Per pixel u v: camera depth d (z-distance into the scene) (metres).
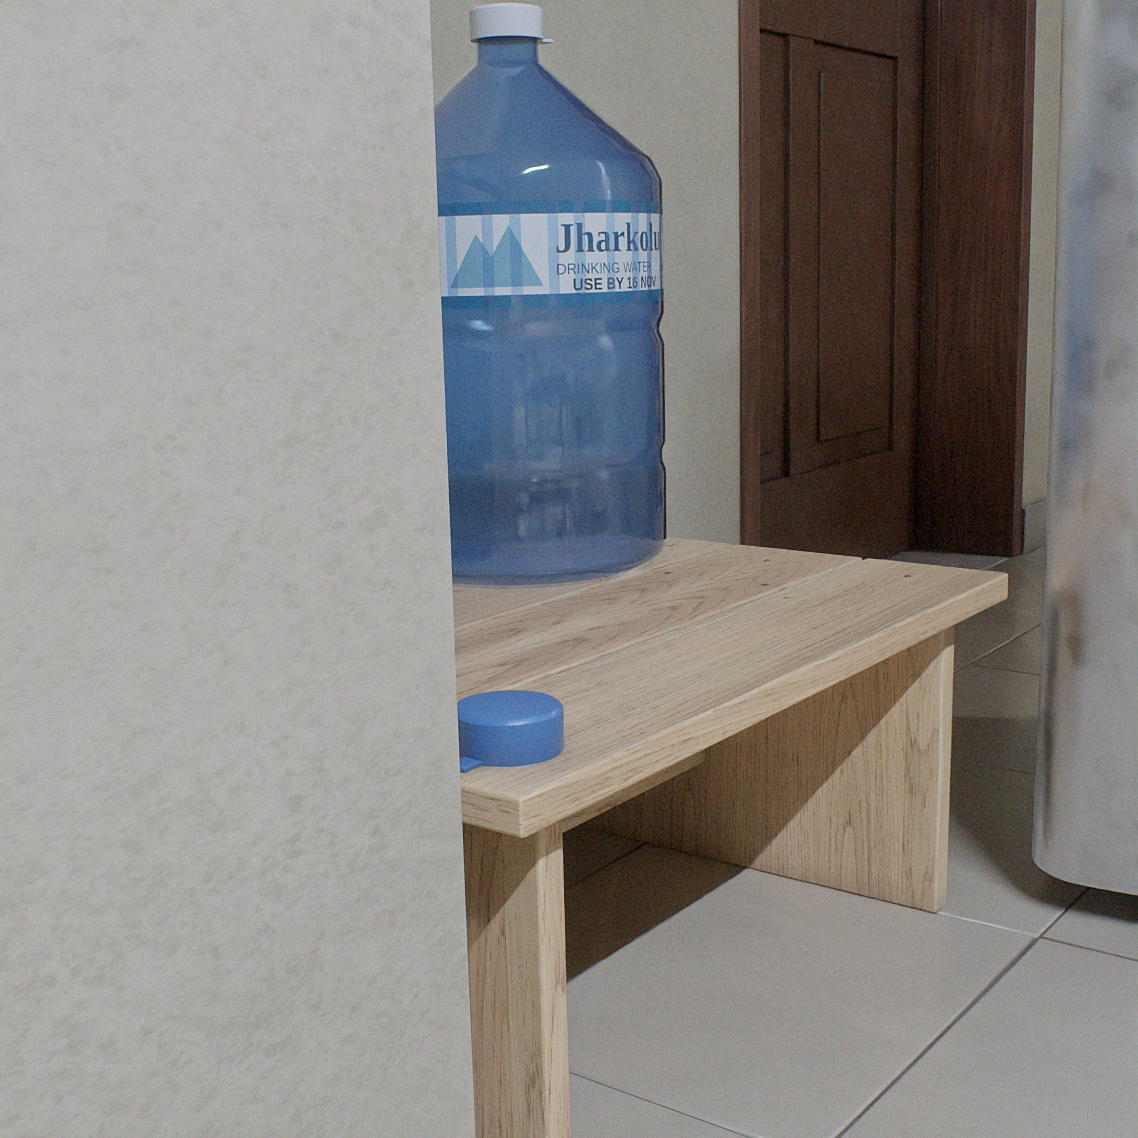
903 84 2.781
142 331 0.589
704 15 1.904
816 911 1.376
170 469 0.607
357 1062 0.731
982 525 2.942
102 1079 0.610
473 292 1.262
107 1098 0.613
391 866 0.736
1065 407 1.266
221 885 0.651
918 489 2.995
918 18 2.804
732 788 1.470
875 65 2.710
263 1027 0.679
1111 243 1.211
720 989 1.234
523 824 0.814
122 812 0.605
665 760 0.920
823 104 2.560
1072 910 1.362
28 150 0.541
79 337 0.567
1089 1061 1.107
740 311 2.042
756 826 1.461
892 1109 1.053
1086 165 1.214
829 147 2.591
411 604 0.728
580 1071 1.114
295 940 0.689
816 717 1.400
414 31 0.689
